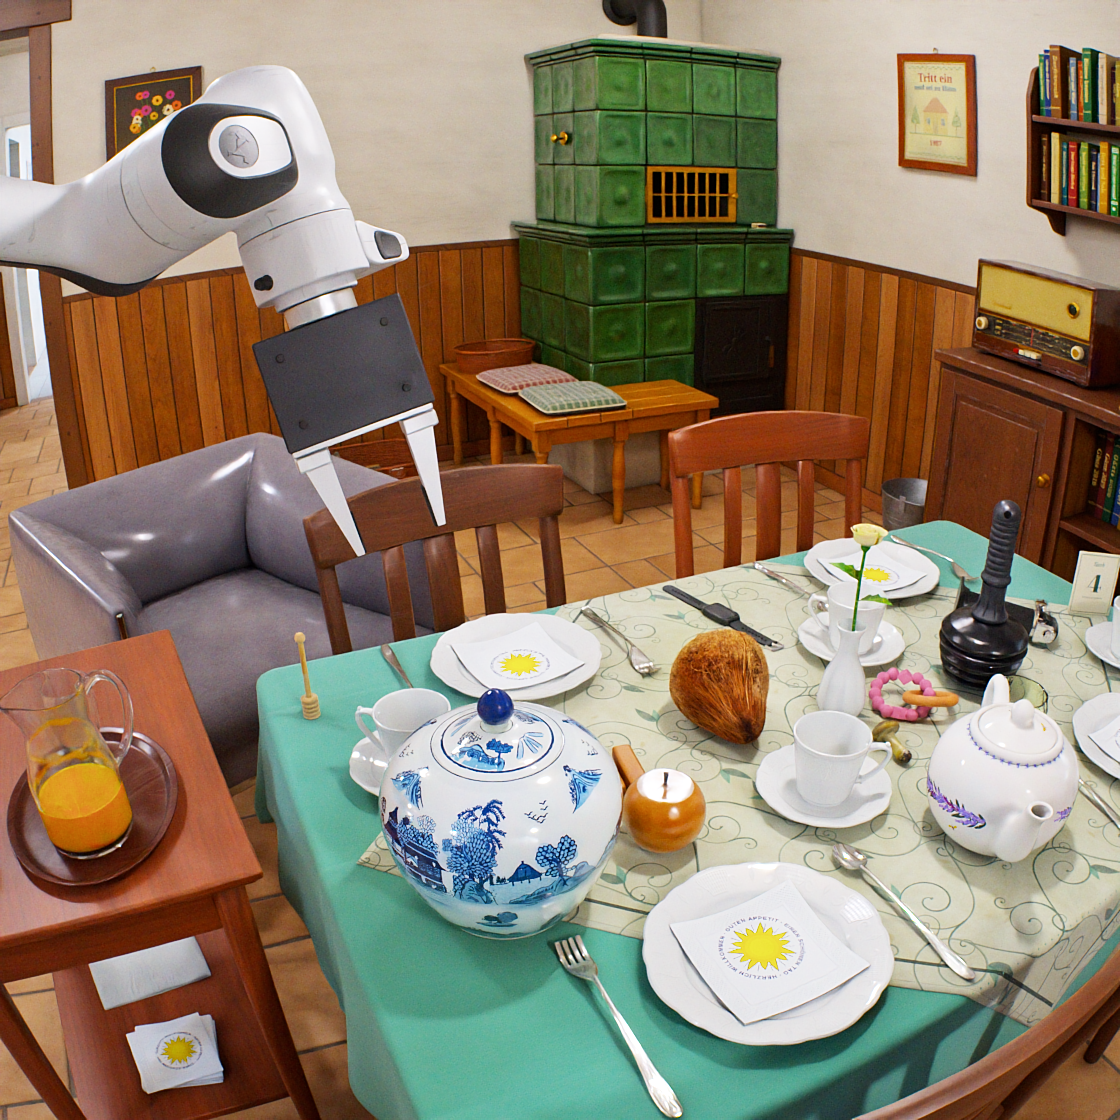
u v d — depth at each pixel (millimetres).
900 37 2833
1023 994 726
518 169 3869
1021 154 2531
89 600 1457
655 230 3446
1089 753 924
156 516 1958
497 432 3689
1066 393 2224
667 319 3665
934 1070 689
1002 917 747
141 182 522
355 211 3662
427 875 702
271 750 1090
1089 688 1080
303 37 3258
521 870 684
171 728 1138
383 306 658
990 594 1047
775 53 3496
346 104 3456
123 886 872
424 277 3894
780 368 3974
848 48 3098
